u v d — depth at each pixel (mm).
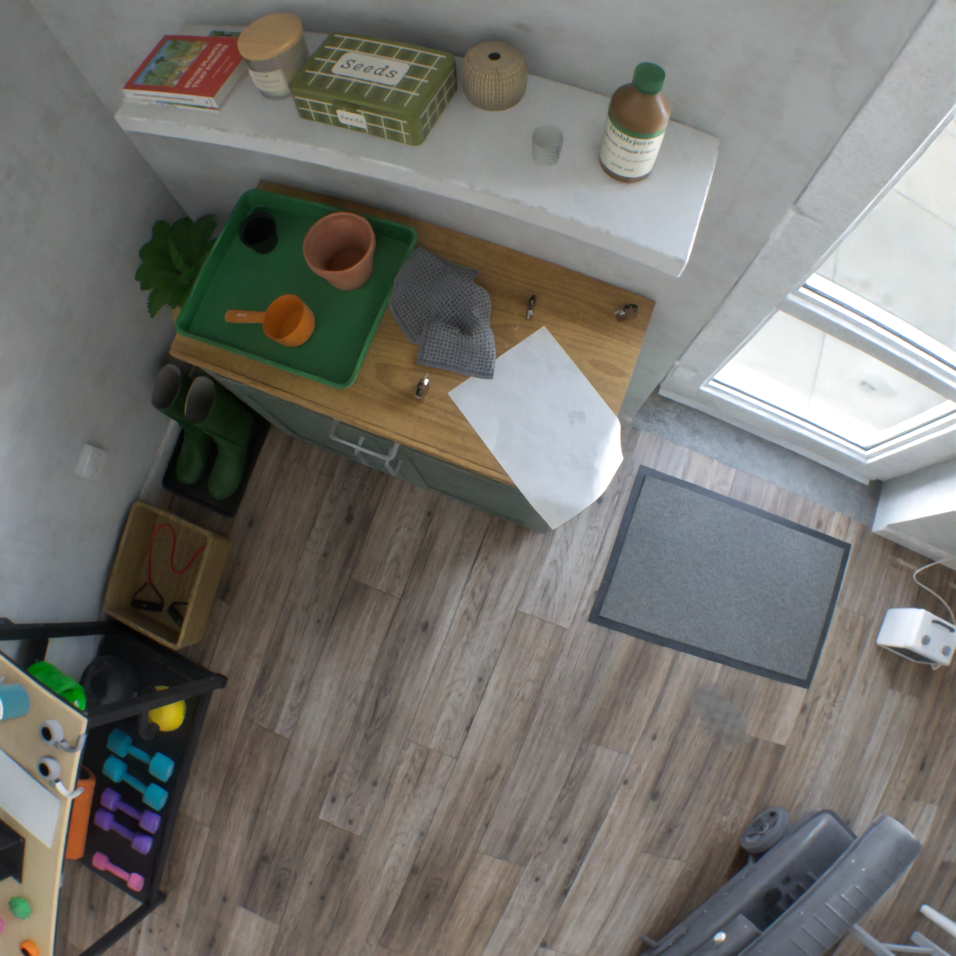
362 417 1189
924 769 1843
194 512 1997
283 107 727
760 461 2015
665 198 701
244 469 1994
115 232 1332
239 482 1983
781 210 804
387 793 1865
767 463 2014
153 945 1746
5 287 1039
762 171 746
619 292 1224
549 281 1227
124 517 1851
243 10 725
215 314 1220
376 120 678
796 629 1928
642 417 2037
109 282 1393
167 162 1299
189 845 1823
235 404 1837
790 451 2020
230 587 1961
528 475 1171
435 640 1938
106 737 1769
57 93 919
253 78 691
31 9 719
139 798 1739
